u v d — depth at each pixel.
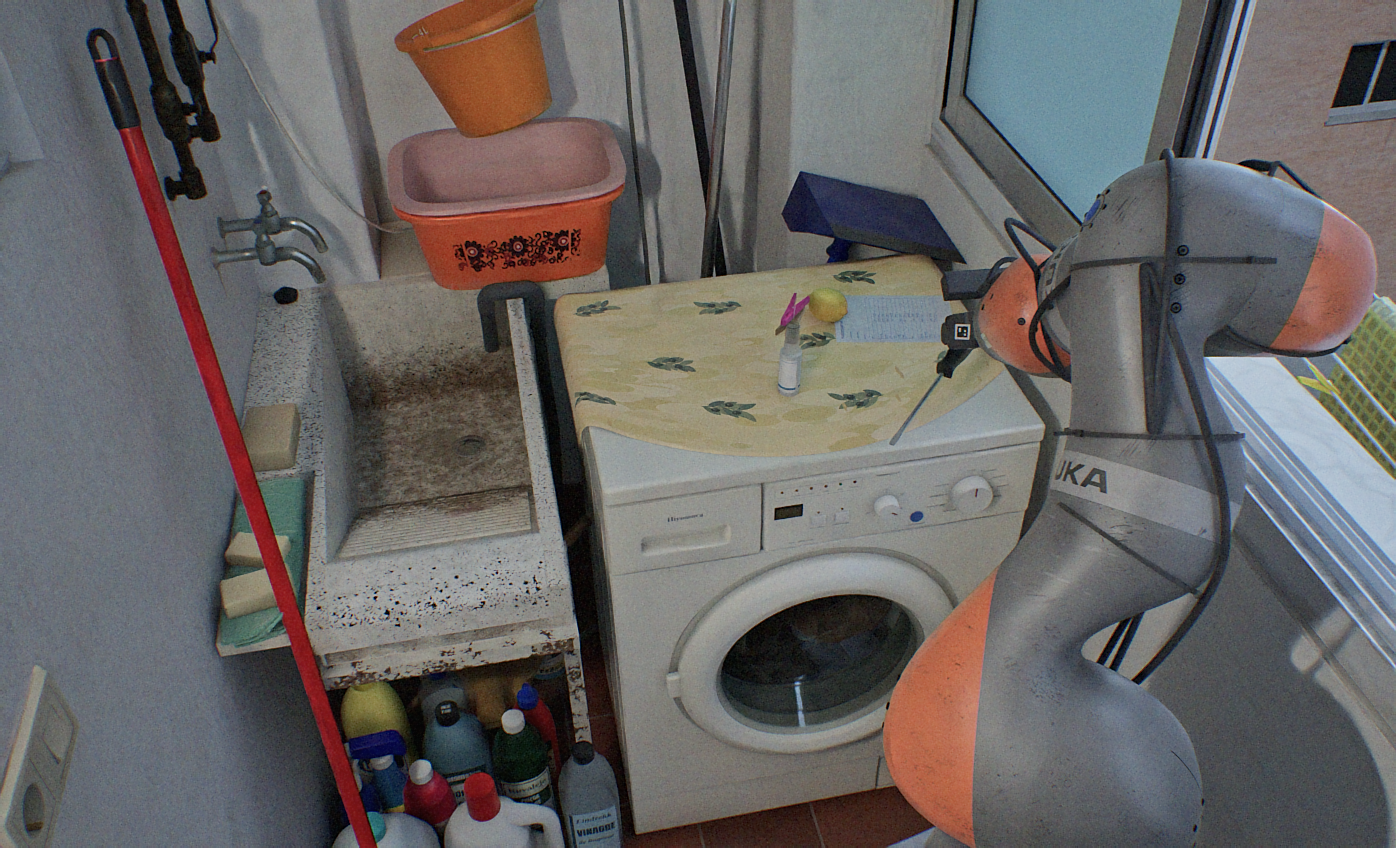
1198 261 0.870
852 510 1.648
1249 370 1.516
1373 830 1.152
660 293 1.885
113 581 1.153
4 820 0.850
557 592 1.512
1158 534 0.873
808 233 2.145
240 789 1.481
